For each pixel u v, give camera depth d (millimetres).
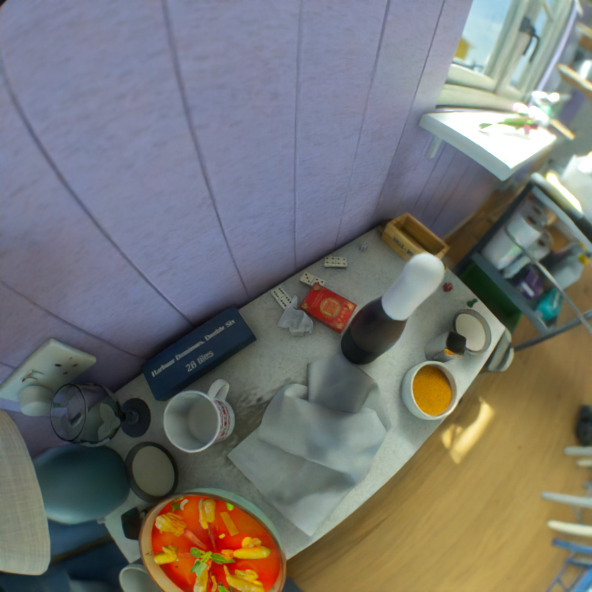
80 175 115
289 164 253
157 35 77
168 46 88
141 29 67
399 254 505
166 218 202
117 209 158
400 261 502
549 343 1213
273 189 270
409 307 213
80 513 146
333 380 359
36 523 66
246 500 226
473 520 736
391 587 591
